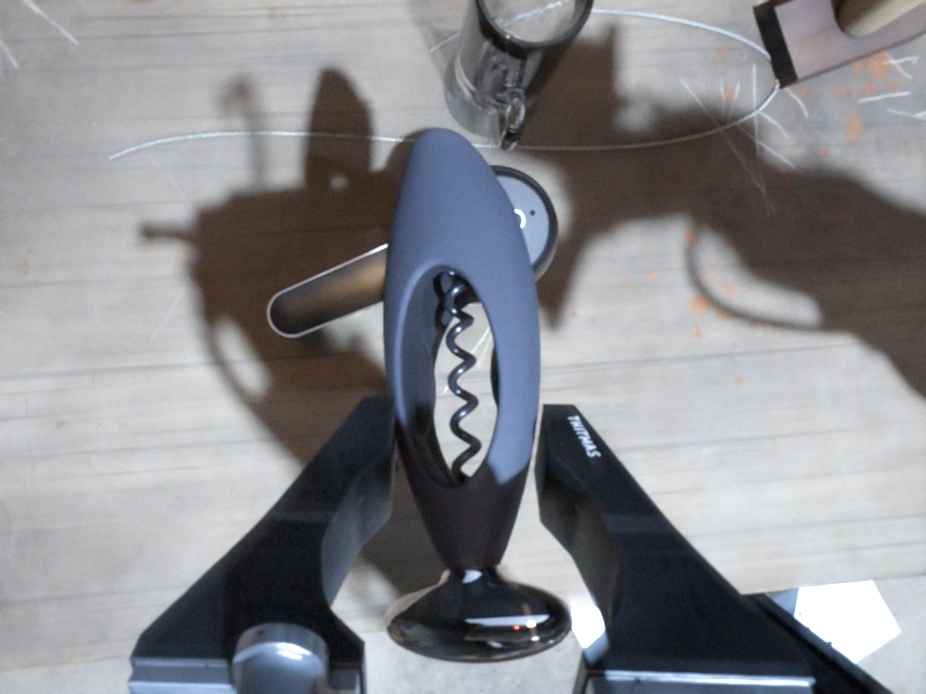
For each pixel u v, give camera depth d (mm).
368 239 460
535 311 194
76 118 443
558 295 472
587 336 474
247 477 460
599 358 475
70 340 448
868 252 487
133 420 453
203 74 448
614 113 470
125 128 446
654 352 478
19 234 443
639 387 478
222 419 457
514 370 183
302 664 116
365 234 460
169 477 456
